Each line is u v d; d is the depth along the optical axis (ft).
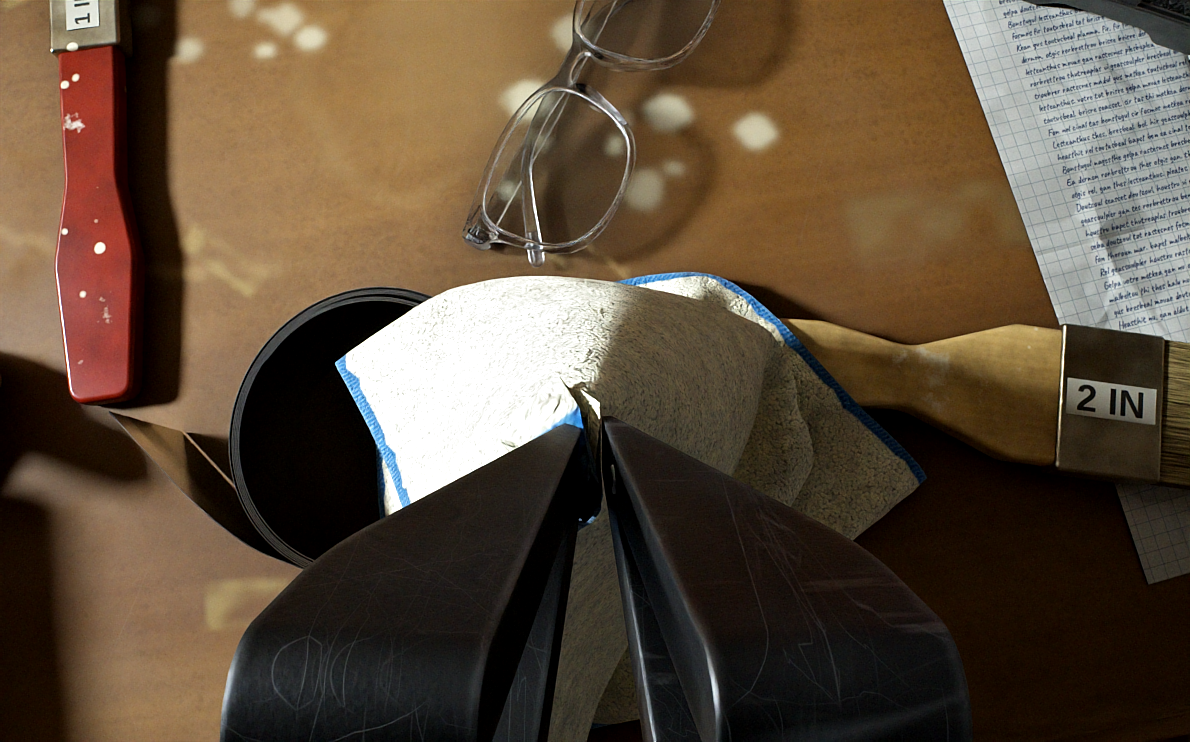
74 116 1.089
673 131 1.125
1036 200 1.107
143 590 1.026
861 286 1.090
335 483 1.048
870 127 1.126
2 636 1.017
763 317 1.032
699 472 0.373
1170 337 1.077
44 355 1.074
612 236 1.101
